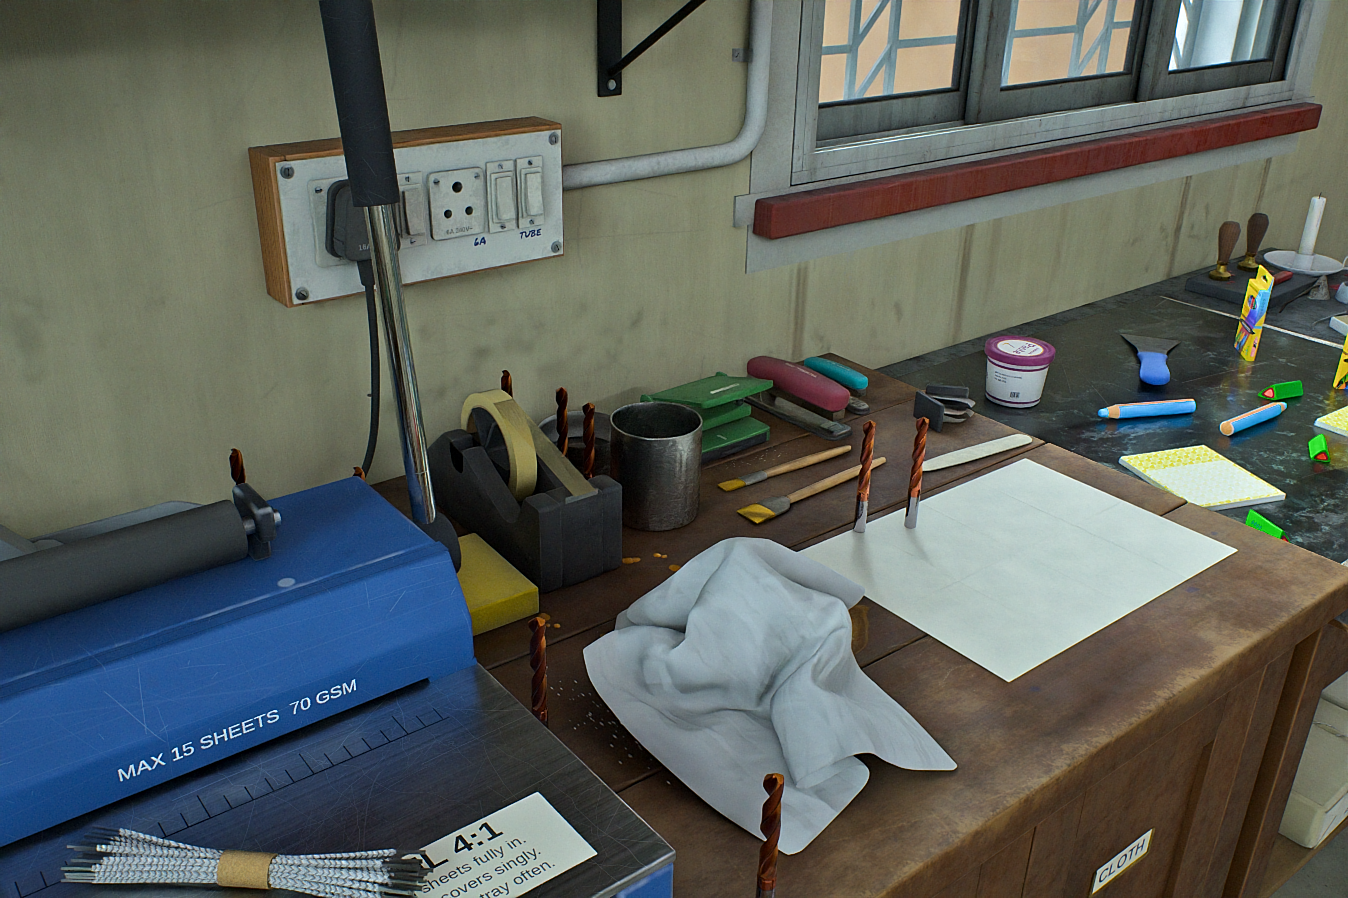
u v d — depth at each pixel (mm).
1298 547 977
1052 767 726
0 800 518
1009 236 1505
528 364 1110
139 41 811
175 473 935
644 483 959
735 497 1036
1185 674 815
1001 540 975
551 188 1004
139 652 560
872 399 1240
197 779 573
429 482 699
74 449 880
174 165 854
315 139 910
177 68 832
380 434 1038
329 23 612
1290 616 883
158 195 854
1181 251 1786
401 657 627
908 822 680
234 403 945
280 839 538
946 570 931
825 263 1312
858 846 663
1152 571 936
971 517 1010
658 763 721
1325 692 1680
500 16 969
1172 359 1474
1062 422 1292
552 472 953
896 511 1017
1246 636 858
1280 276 1711
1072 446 1237
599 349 1156
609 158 1085
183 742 564
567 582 895
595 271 1120
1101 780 827
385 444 1044
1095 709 778
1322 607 914
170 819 548
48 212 814
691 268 1193
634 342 1181
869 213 1281
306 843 537
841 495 1043
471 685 644
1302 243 1813
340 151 882
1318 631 1028
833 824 678
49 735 532
